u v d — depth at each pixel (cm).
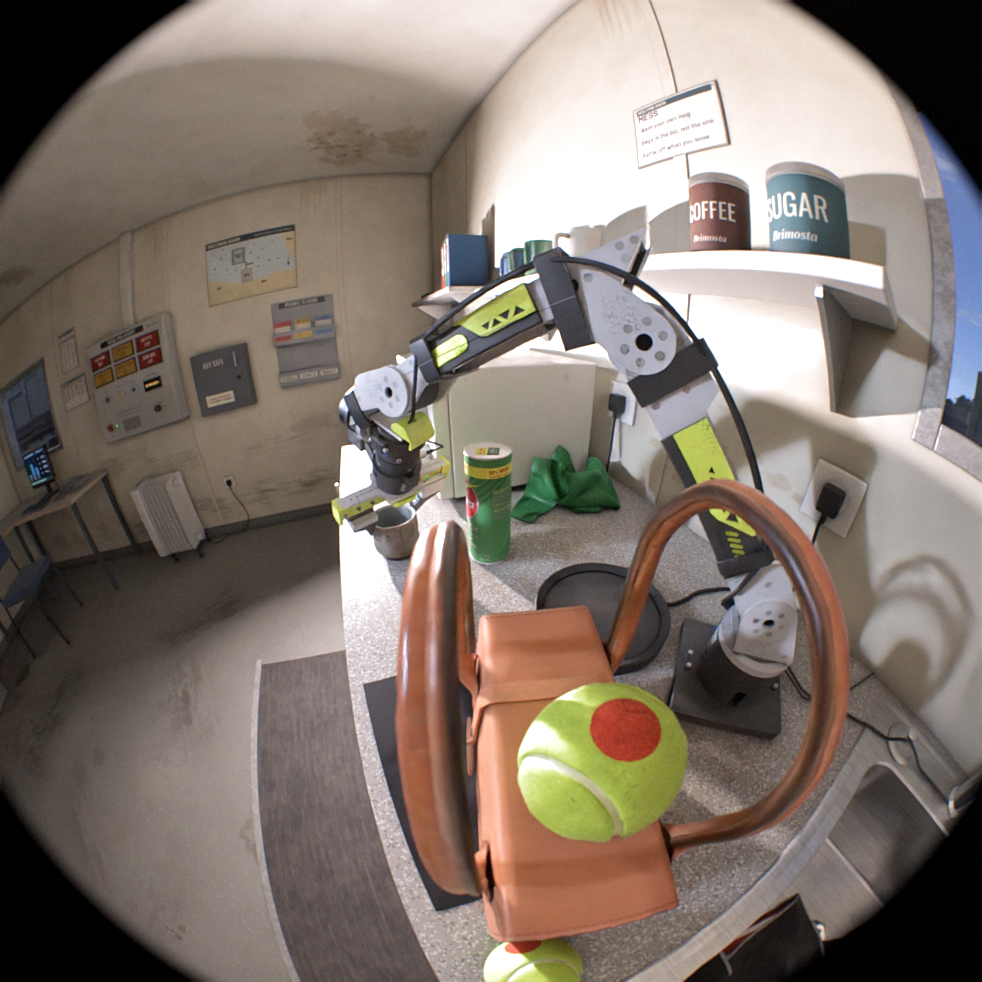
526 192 77.6
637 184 44.5
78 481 115.7
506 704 15.3
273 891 35.7
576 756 8.1
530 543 55.6
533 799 8.2
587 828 6.8
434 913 11.4
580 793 7.3
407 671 5.3
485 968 5.8
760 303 34.0
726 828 5.5
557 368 62.3
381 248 169.0
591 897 6.2
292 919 28.4
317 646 131.5
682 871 12.3
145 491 145.1
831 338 20.1
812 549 6.0
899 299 14.2
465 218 122.5
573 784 7.6
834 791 11.9
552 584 44.5
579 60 34.5
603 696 10.1
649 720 8.7
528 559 51.9
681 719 26.3
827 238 14.5
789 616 20.1
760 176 23.6
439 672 5.1
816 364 29.0
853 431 26.0
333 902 39.0
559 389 64.6
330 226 149.9
